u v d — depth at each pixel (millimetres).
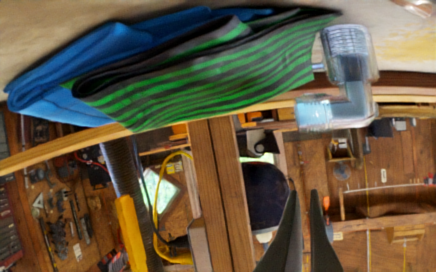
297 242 153
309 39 156
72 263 3936
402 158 3673
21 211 3218
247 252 735
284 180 860
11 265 3225
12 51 96
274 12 116
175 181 4145
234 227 718
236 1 104
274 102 428
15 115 2897
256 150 716
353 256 4236
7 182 2916
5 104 2789
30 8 69
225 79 154
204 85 153
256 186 803
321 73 293
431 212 3314
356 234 4124
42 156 511
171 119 209
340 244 4201
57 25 90
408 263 4126
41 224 3340
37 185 3323
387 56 211
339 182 3914
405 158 3657
